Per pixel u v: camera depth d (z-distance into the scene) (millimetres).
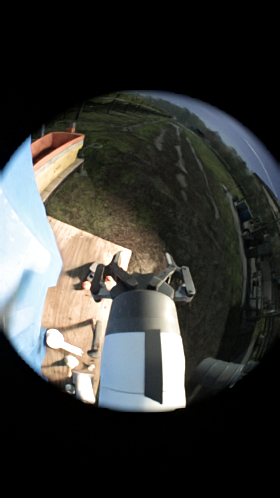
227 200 4055
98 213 1288
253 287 3221
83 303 500
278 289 3762
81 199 1225
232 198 4709
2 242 73
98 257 603
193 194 2432
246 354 2292
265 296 2169
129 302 97
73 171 703
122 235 1343
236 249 2830
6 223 73
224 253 2340
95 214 1264
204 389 1030
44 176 440
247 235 3355
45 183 499
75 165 684
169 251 1577
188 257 1714
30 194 144
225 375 659
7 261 91
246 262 3167
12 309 99
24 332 134
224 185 4977
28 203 131
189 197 2279
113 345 65
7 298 88
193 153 4597
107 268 181
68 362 305
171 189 2056
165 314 90
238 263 2664
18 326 108
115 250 656
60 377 242
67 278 500
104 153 1599
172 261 204
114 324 83
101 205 1330
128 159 1844
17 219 96
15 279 118
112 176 1538
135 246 1375
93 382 324
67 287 487
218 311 1752
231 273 2295
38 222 196
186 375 1080
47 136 358
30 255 167
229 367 778
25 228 126
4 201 55
